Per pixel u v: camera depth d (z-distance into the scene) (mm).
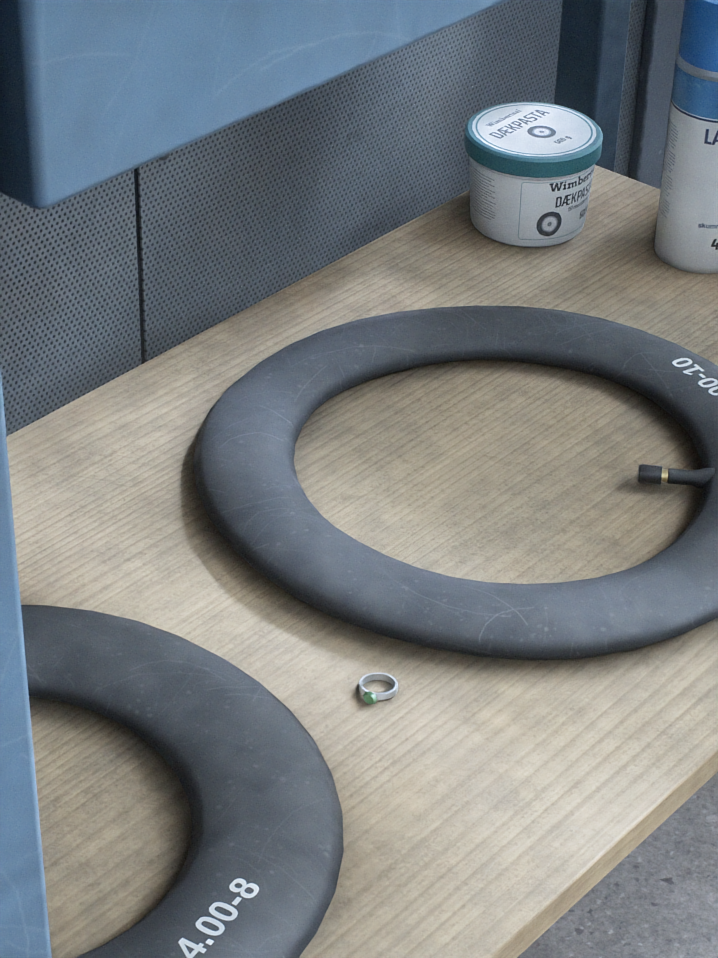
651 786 1062
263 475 1243
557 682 1127
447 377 1380
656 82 1828
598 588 1159
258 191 1483
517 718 1102
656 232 1521
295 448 1307
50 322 1370
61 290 1366
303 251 1552
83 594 1181
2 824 554
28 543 1219
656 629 1141
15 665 532
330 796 1024
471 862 1015
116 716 1075
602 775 1068
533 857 1019
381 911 987
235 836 993
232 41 500
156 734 1060
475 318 1400
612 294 1476
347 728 1093
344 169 1551
